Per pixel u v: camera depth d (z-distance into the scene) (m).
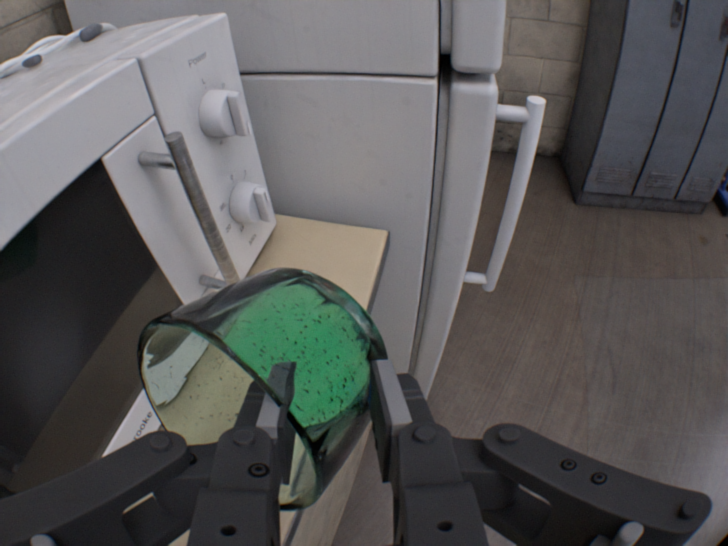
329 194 0.476
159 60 0.229
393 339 0.648
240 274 0.360
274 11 0.354
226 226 0.330
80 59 0.239
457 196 0.413
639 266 1.199
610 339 0.982
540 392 0.908
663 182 1.314
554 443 0.052
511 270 1.351
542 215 1.575
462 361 1.071
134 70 0.208
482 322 1.183
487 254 1.444
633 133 1.267
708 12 0.844
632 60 1.112
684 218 1.332
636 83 1.152
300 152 0.450
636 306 1.053
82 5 0.423
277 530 0.051
